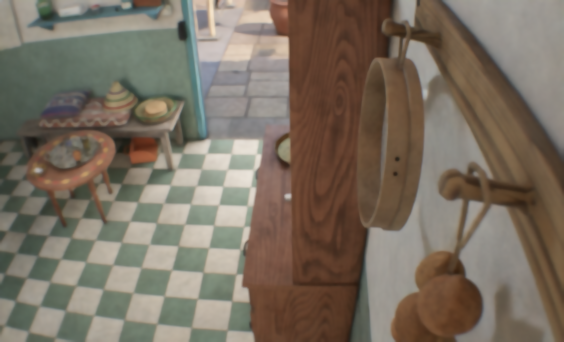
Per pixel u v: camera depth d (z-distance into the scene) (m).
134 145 3.700
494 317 0.385
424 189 0.700
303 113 1.135
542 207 0.273
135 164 3.520
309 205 1.321
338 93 1.095
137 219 3.014
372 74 0.678
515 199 0.287
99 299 2.458
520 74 0.349
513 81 0.365
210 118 4.049
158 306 2.436
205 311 2.415
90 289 2.515
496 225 0.403
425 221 0.686
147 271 2.644
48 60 3.362
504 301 0.367
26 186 3.317
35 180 2.623
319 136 1.174
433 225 0.637
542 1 0.294
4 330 2.210
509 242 0.369
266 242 1.702
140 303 2.449
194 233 2.906
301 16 0.981
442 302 0.318
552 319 0.242
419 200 0.731
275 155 2.143
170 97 3.542
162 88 3.495
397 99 0.526
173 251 2.779
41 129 3.267
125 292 2.511
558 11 0.271
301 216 1.349
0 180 3.385
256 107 4.171
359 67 1.049
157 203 3.145
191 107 3.590
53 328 2.264
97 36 3.231
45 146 2.933
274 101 4.253
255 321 1.721
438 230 0.610
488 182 0.280
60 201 3.168
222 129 3.891
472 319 0.311
